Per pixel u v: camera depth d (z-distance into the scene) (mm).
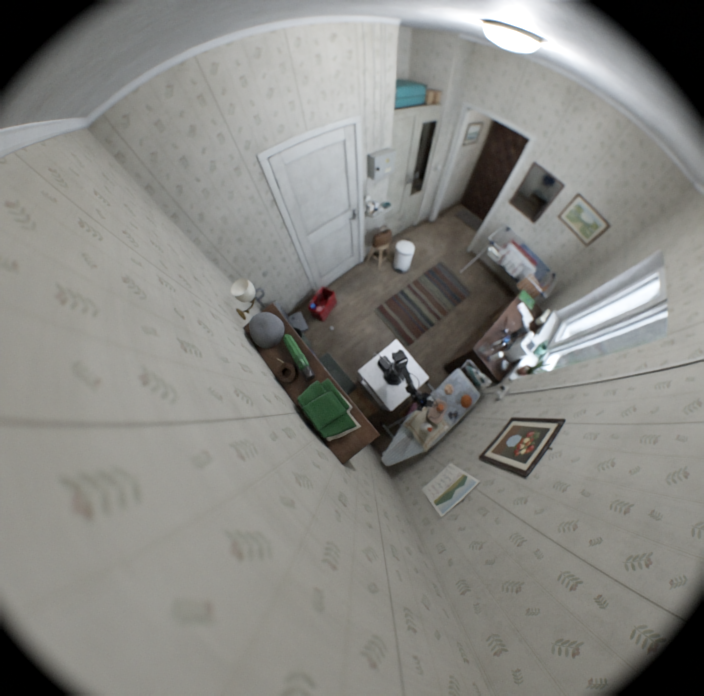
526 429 899
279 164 1131
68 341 123
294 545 250
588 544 219
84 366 136
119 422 151
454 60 664
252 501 262
